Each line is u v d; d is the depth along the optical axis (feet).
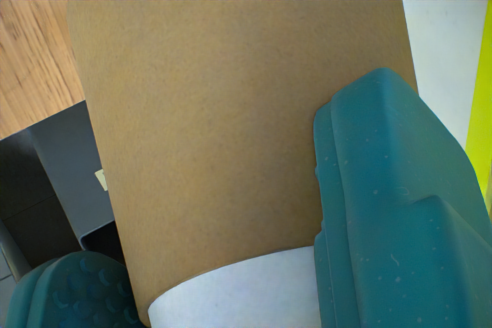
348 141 0.304
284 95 0.368
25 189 5.750
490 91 1.113
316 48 0.380
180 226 0.366
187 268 0.361
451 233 0.252
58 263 0.410
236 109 0.367
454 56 2.416
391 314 0.245
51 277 0.401
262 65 0.373
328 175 0.304
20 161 5.547
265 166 0.358
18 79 1.192
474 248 0.263
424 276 0.246
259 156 0.359
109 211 4.408
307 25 0.383
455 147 0.354
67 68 1.225
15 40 1.144
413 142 0.305
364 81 0.322
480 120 1.173
